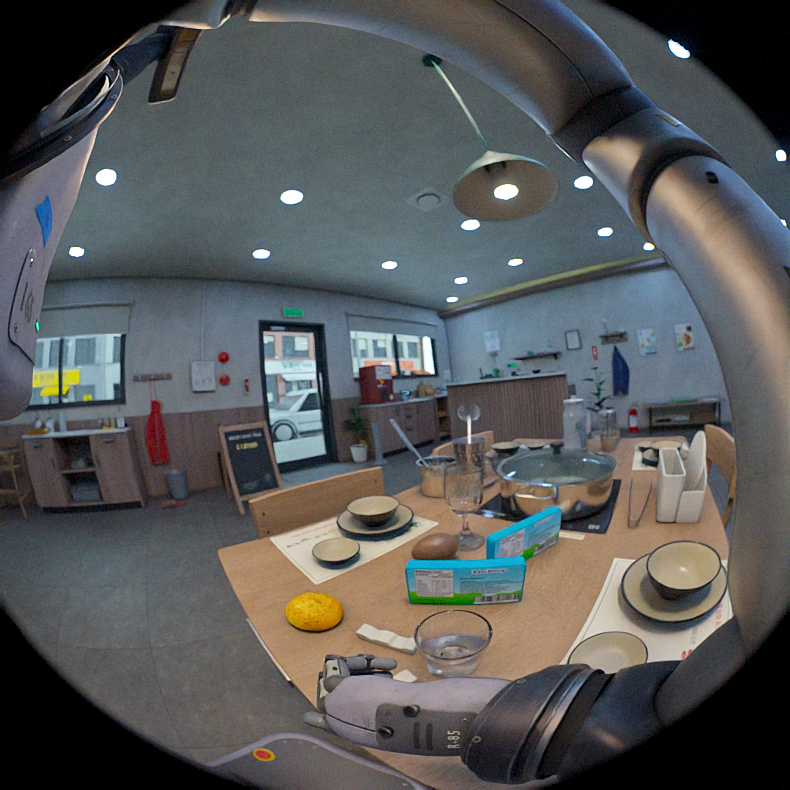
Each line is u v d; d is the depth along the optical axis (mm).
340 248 2853
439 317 5884
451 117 1102
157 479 2310
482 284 4396
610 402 3642
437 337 5763
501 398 3591
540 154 1366
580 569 292
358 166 1570
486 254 3248
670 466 431
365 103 965
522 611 242
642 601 165
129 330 2226
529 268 3693
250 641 655
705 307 52
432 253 3188
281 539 501
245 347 3233
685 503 284
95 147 449
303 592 325
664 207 57
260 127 996
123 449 1833
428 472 709
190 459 2629
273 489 2335
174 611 699
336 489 761
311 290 3926
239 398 3134
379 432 3799
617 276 3338
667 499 314
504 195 689
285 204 1892
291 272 3277
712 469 1303
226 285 3074
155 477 2298
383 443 4017
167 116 595
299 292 3793
